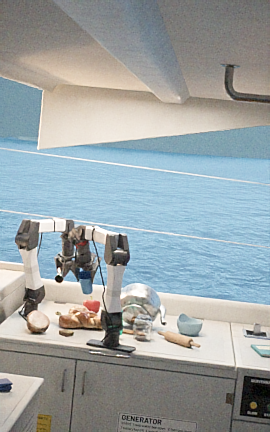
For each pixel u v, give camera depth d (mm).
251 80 2549
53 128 3873
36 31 1808
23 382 2688
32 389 2630
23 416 2517
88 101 3845
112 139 3851
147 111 3822
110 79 3175
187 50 1884
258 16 1295
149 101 3816
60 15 1512
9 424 2304
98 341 3198
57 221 3535
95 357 3148
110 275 3140
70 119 3861
